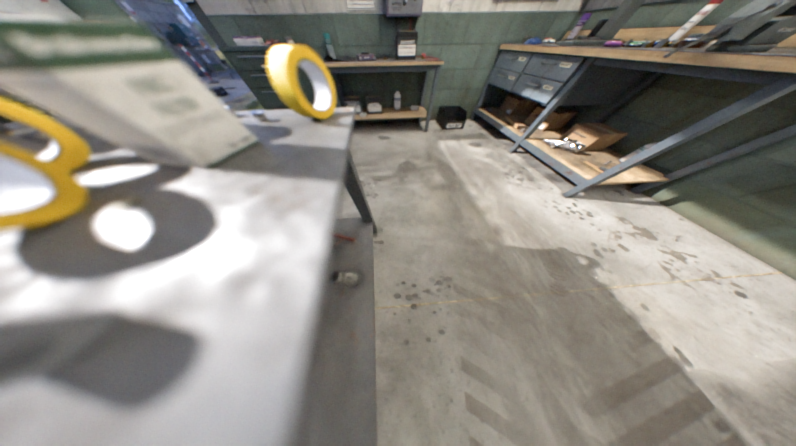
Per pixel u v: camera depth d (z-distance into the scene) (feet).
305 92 5.256
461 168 4.905
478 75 6.178
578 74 3.473
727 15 2.875
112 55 0.388
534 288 2.551
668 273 2.688
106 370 0.242
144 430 0.204
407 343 2.105
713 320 2.241
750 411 1.696
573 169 3.830
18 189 0.431
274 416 0.211
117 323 0.282
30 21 0.307
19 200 0.424
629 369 1.923
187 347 0.259
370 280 2.069
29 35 0.308
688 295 2.459
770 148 2.666
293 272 0.341
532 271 2.736
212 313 0.291
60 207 0.443
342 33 4.879
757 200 2.801
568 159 4.141
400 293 2.523
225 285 0.324
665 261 2.826
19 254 0.377
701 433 1.610
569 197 3.960
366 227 2.650
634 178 3.565
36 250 0.384
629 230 3.286
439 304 2.413
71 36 0.342
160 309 0.296
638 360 1.975
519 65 4.779
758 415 1.678
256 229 0.419
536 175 4.616
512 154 5.452
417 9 4.313
